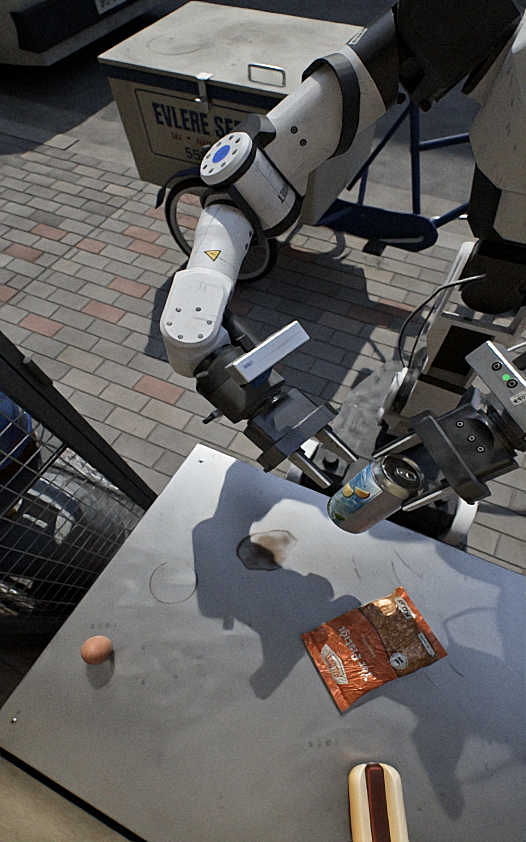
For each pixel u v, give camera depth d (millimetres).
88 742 584
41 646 1154
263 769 566
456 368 973
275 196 574
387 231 1879
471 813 541
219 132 1559
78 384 1843
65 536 1061
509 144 498
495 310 831
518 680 611
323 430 533
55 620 1128
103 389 1828
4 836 462
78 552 1080
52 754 578
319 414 526
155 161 1791
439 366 986
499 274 740
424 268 2168
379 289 2095
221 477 773
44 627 1069
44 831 497
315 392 1803
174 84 1472
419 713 594
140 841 561
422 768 564
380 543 710
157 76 1472
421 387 985
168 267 2196
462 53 468
